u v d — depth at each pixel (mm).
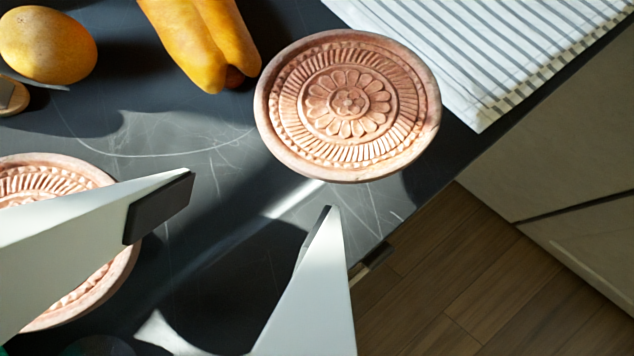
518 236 1355
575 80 698
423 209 1365
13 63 396
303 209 427
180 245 417
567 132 803
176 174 139
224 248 417
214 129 441
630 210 858
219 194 428
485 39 462
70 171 335
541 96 457
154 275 411
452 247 1343
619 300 1186
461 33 462
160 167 432
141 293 407
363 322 1292
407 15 463
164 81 450
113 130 438
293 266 415
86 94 445
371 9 463
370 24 460
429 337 1288
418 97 355
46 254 92
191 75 417
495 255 1341
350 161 342
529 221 1187
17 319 91
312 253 104
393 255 1333
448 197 1374
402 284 1317
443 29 462
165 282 410
